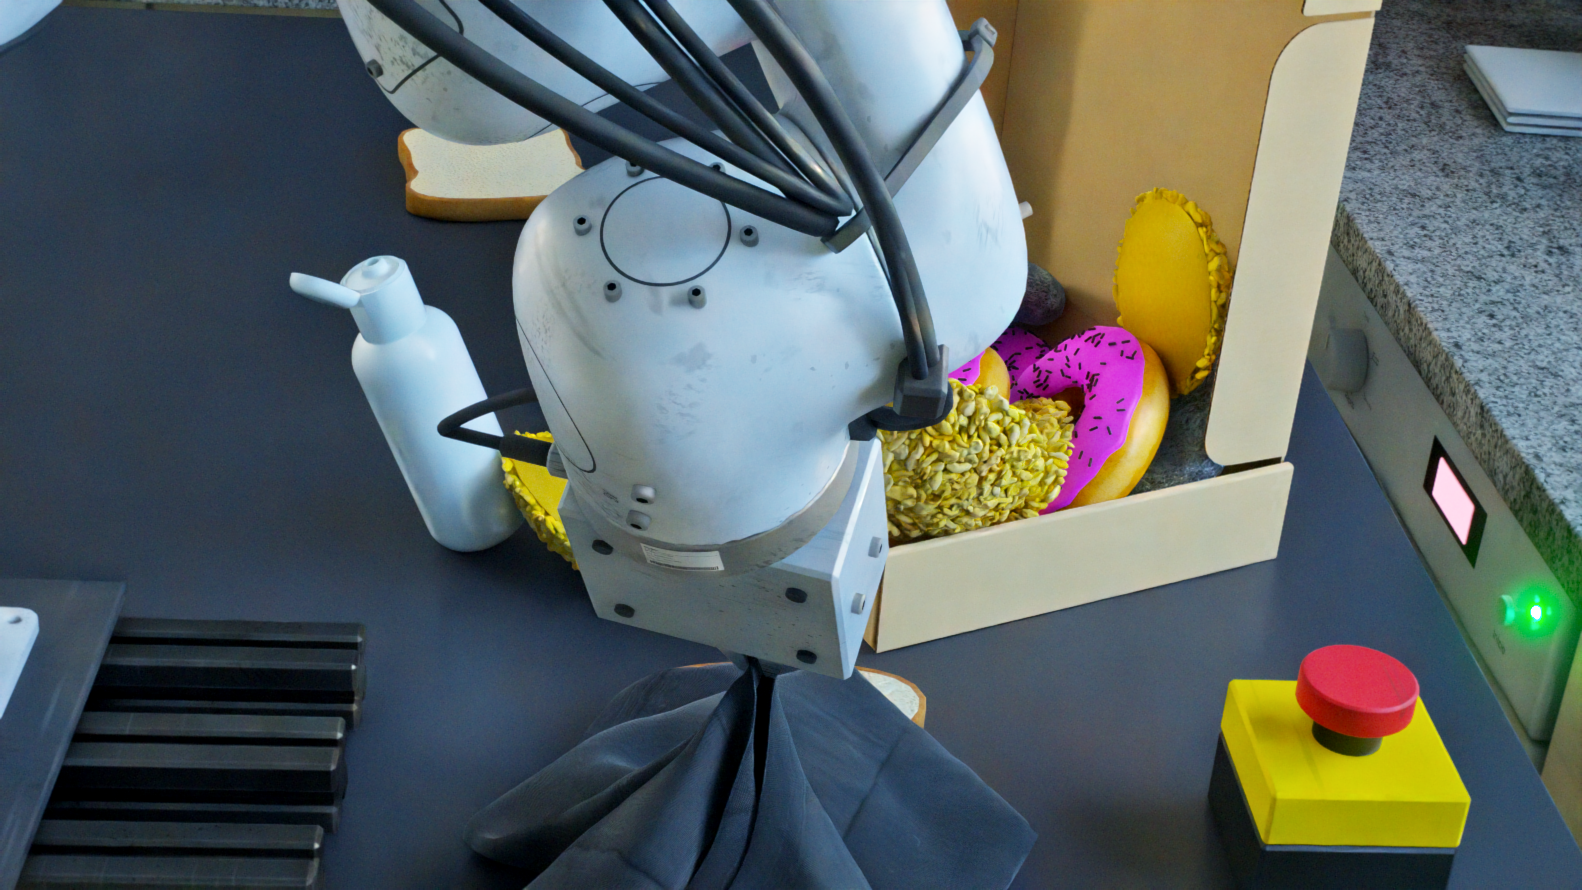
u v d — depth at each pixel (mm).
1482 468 1136
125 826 735
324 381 1078
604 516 569
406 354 888
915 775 795
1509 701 1182
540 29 468
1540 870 810
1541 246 1320
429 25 457
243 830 737
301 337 1117
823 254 509
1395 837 762
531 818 772
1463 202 1373
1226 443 948
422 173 1277
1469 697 904
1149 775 845
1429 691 906
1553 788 1137
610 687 873
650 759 790
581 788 767
